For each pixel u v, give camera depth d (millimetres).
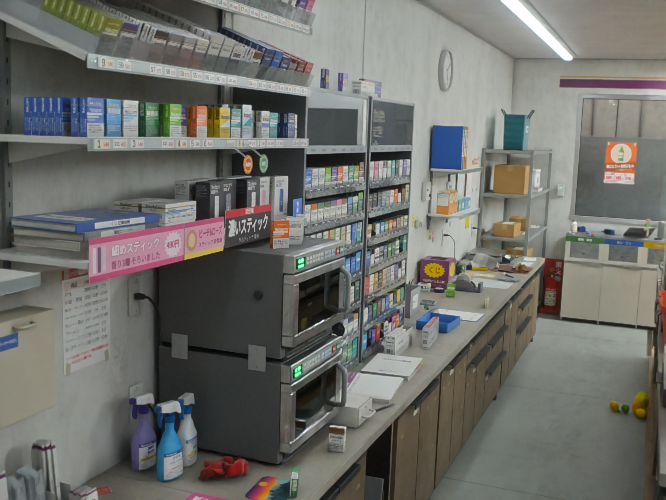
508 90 8334
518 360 6662
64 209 2175
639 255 7809
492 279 5985
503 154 8367
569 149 8405
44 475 2054
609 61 8148
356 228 3490
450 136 5550
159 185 2588
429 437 3775
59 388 2216
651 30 5966
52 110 1800
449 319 4531
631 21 5571
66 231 1819
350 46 4048
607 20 5578
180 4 2606
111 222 1908
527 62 8455
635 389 5967
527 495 4130
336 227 3308
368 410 2958
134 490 2314
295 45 3446
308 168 3023
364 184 3519
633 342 7378
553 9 5211
